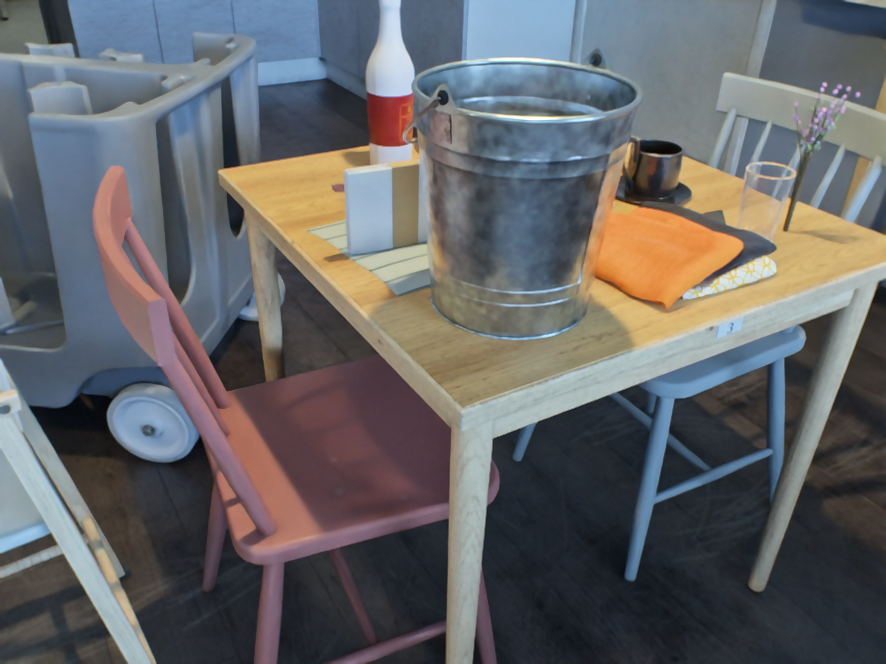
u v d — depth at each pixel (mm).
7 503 957
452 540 990
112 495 1749
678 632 1479
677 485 1553
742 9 2861
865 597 1562
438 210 891
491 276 890
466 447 900
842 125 1445
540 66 986
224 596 1524
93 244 1529
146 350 828
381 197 1091
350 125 4054
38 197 1876
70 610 1492
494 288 898
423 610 1505
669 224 1145
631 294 1028
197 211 1799
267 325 1518
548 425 1992
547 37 3593
